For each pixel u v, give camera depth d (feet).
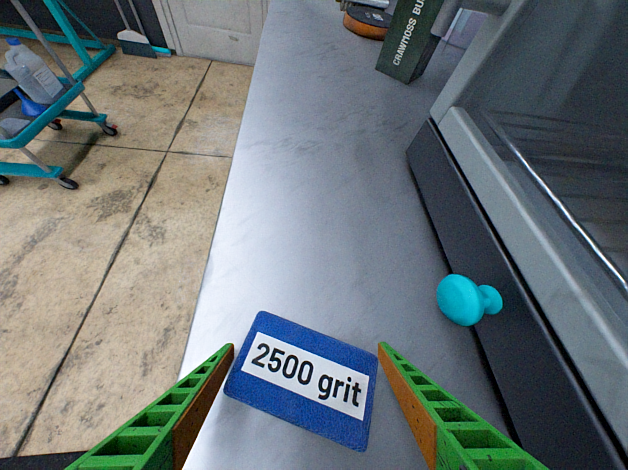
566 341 0.368
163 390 2.652
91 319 2.936
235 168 0.776
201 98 5.991
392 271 0.642
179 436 0.262
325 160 0.866
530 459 0.217
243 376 0.402
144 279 3.296
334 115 1.051
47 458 2.245
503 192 0.484
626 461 0.311
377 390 0.480
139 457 0.218
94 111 4.329
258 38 6.786
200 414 0.313
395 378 0.371
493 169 0.513
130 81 5.948
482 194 0.535
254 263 0.596
